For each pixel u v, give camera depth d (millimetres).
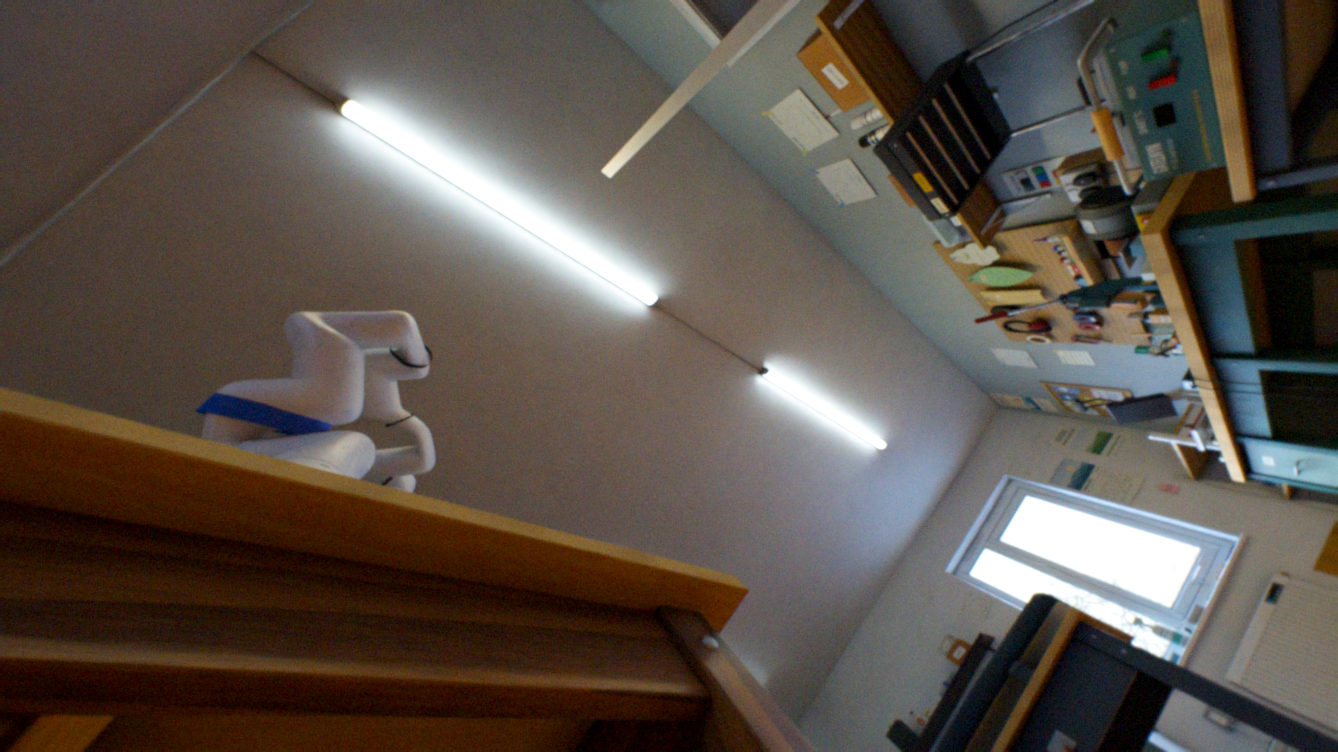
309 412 541
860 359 2877
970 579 3305
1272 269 1406
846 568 3265
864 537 3295
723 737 330
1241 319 1165
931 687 2955
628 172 1919
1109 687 919
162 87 1248
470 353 1764
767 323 2451
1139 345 2103
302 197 1434
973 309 2555
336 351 588
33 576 202
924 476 3517
